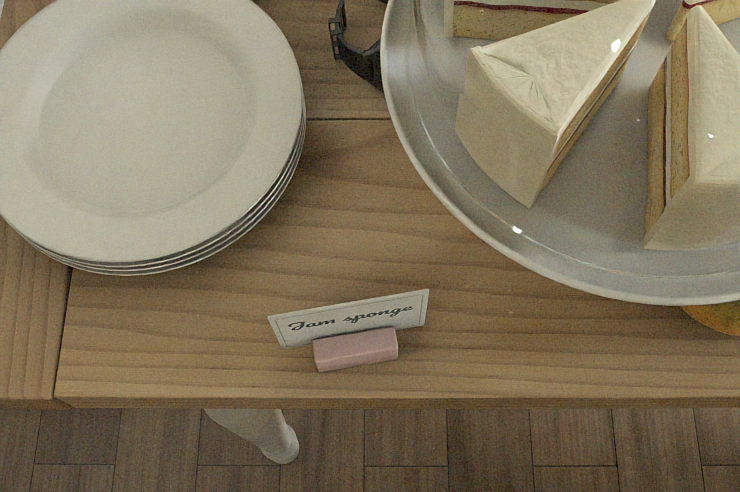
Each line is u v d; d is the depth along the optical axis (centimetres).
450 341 47.7
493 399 46.8
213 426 120.6
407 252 50.0
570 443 118.3
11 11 58.1
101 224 47.0
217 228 46.6
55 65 52.1
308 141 53.2
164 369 47.5
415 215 51.0
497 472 117.0
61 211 47.3
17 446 120.1
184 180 49.2
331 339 45.3
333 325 44.0
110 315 48.9
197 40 53.0
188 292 49.3
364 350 45.0
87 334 48.5
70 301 49.3
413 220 50.8
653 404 48.2
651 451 117.5
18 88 50.7
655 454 117.4
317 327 43.9
